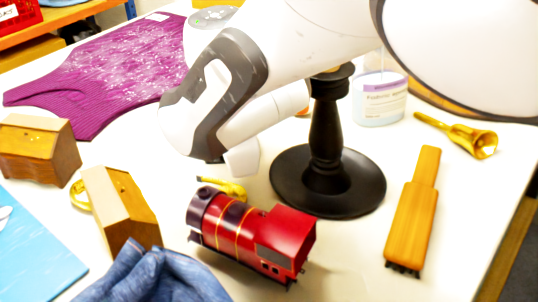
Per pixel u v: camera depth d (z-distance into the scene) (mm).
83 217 681
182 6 1455
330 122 630
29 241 639
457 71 165
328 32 317
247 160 637
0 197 726
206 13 583
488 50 152
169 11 1426
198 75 421
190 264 489
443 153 729
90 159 804
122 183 624
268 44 352
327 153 647
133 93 969
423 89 855
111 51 1171
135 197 605
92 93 986
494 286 1113
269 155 766
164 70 1049
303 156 751
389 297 524
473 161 706
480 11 150
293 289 544
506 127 771
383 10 191
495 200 634
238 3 1298
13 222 675
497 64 152
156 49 1155
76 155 774
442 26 161
